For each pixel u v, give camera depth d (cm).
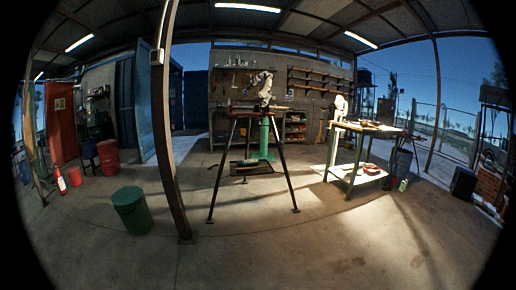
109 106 248.2
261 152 278.2
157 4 148.4
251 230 113.8
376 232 98.4
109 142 158.7
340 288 58.8
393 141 470.2
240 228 115.3
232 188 176.1
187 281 62.1
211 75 307.9
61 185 74.7
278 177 207.7
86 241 50.7
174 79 487.0
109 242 65.1
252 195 164.1
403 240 79.7
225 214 131.0
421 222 90.3
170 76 481.0
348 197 149.3
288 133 388.9
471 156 166.4
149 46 202.2
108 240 66.3
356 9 174.7
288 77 353.3
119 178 162.0
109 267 45.3
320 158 284.1
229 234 107.7
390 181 173.7
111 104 249.0
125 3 104.8
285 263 83.1
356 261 76.0
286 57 337.4
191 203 141.0
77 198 88.7
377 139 493.8
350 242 94.6
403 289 39.0
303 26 280.9
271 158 275.4
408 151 169.3
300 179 202.5
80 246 41.8
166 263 70.5
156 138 71.8
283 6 209.8
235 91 331.7
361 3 148.0
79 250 37.8
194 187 171.2
